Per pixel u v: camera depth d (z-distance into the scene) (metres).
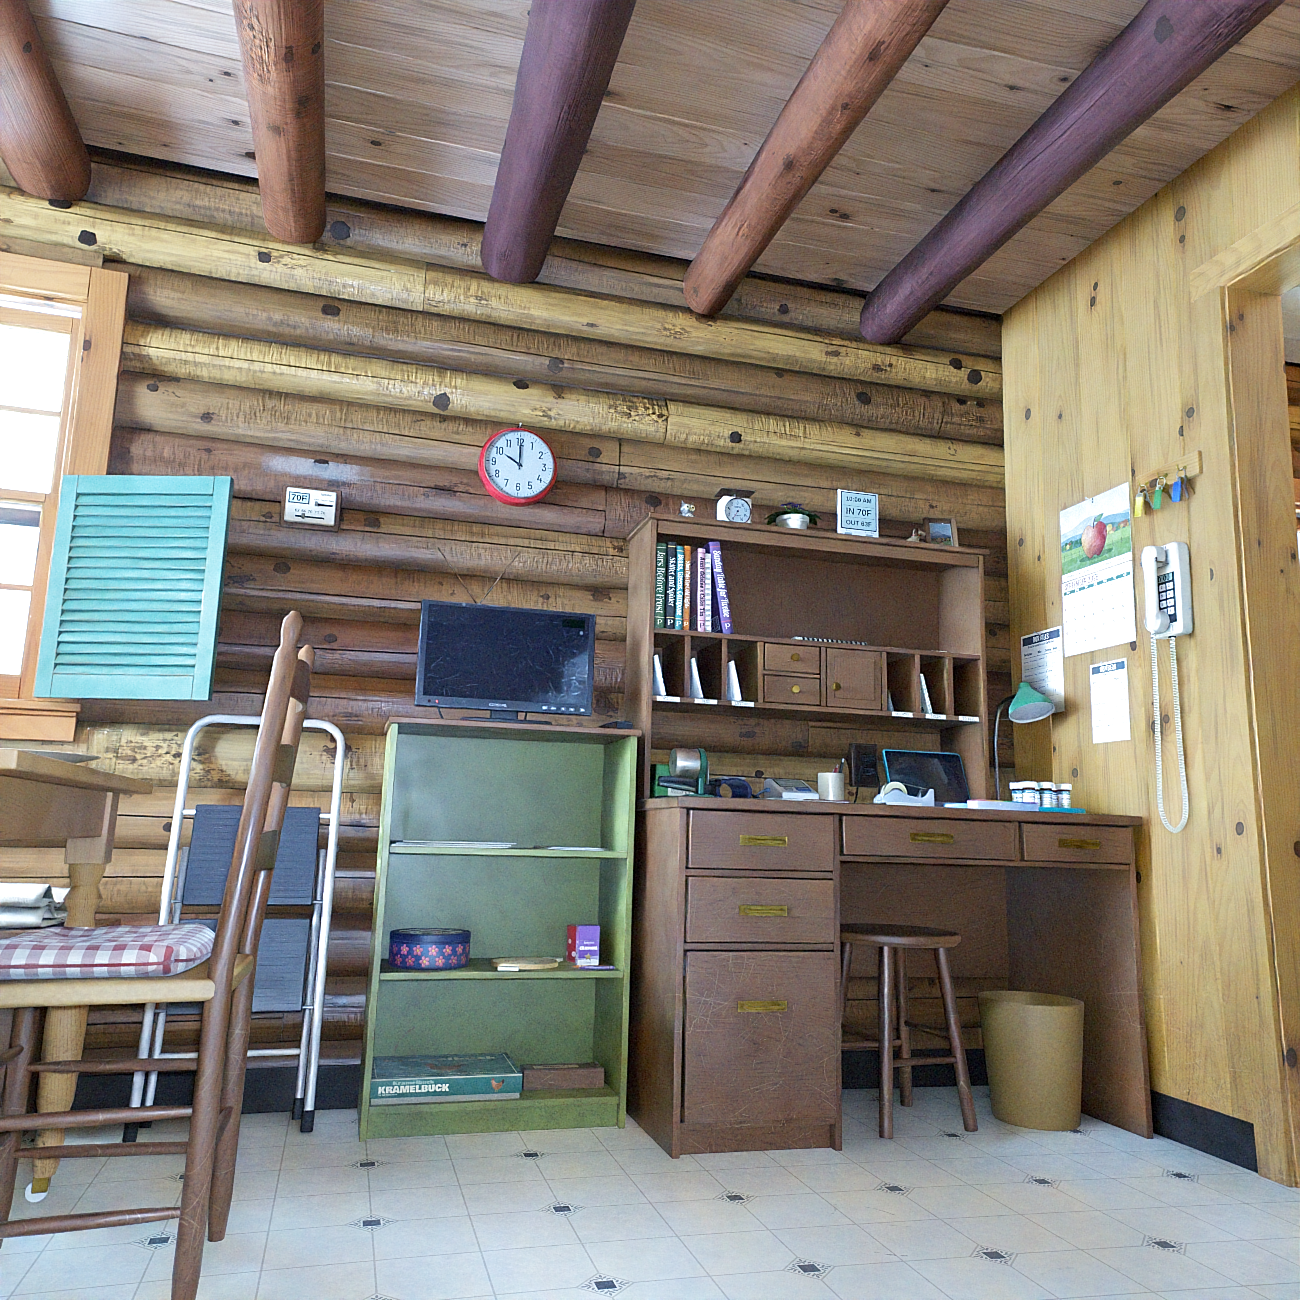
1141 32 2.222
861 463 3.323
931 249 2.996
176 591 2.543
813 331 3.355
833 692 2.891
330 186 2.944
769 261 3.242
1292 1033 2.310
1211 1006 2.488
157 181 2.856
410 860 2.725
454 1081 2.413
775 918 2.392
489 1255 1.727
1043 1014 2.628
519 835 2.811
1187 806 2.573
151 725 2.648
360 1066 2.622
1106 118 2.373
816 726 3.112
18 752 1.278
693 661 2.775
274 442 2.842
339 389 2.912
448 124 2.671
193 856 2.528
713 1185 2.100
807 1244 1.814
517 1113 2.443
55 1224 1.442
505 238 2.893
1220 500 2.550
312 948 2.550
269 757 1.608
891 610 3.225
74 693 2.503
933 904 3.092
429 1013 2.678
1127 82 2.287
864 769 3.092
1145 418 2.837
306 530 2.805
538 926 2.785
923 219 3.011
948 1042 3.066
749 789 2.815
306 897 2.560
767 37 2.358
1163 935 2.641
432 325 3.003
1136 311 2.906
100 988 1.492
